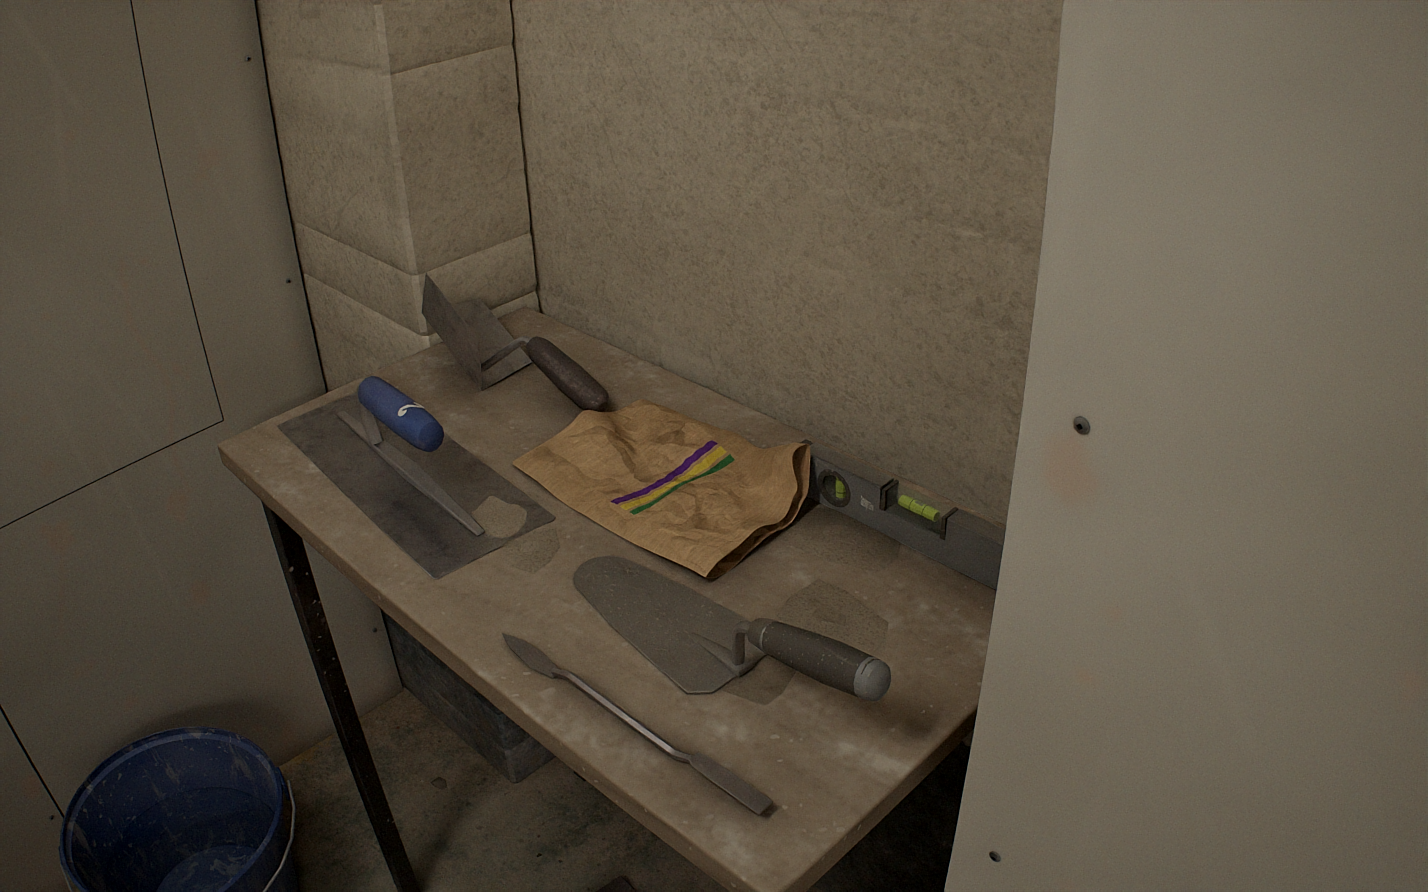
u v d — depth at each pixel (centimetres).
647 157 108.9
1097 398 45.5
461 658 78.3
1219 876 50.8
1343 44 32.1
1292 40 33.4
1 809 127.0
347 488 96.6
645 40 102.1
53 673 128.4
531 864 149.6
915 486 95.6
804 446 92.1
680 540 87.8
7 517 117.3
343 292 132.4
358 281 127.8
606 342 126.9
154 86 113.6
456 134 114.7
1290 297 37.5
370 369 135.6
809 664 68.4
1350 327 36.2
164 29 111.7
